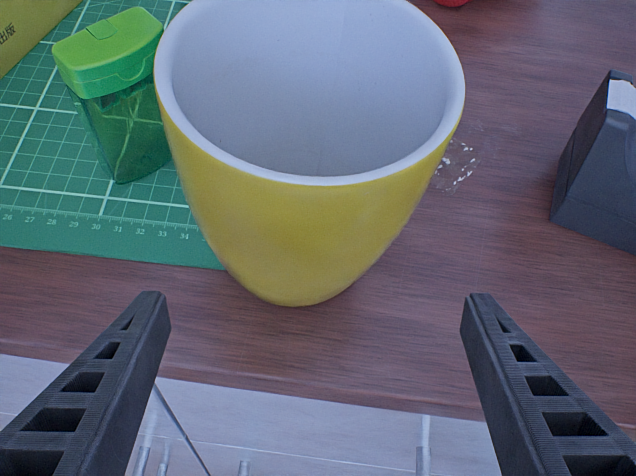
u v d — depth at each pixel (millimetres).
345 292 236
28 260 230
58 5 299
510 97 311
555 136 297
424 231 256
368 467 389
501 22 347
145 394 100
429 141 138
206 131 195
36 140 261
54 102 274
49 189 247
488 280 245
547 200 273
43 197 244
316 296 199
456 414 225
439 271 245
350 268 175
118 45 197
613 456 75
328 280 179
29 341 212
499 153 287
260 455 399
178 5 323
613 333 237
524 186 276
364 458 360
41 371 261
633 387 224
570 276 250
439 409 221
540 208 270
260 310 228
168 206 247
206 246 238
